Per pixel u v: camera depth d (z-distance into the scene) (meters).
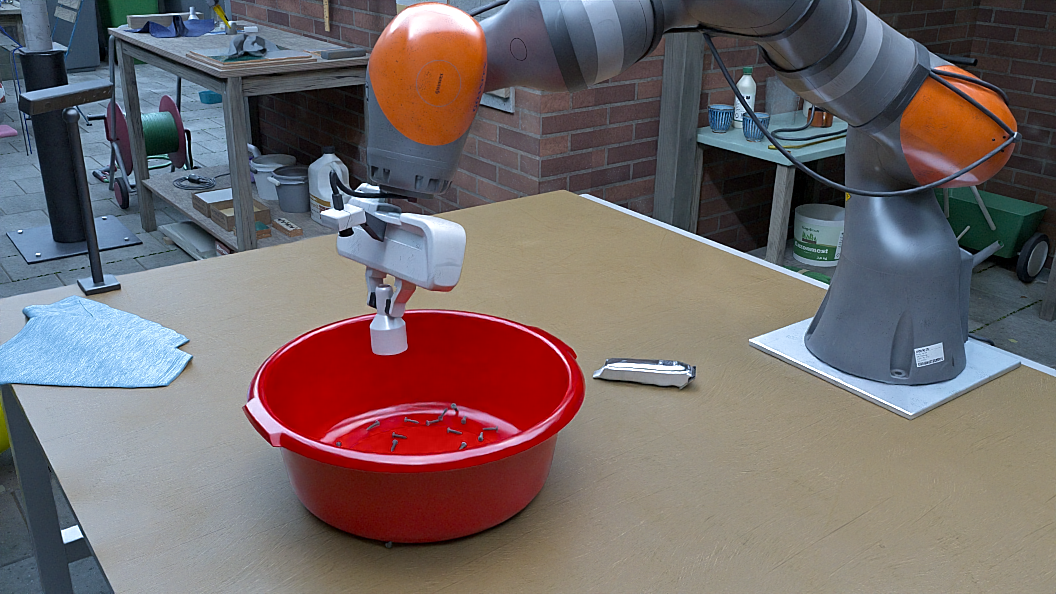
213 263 1.844
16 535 2.199
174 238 3.986
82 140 5.690
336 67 3.251
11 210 4.425
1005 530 1.097
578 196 2.305
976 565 1.038
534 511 1.115
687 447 1.252
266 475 1.174
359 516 1.025
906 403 1.351
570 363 1.160
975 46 3.975
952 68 1.256
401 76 1.007
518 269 1.843
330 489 1.022
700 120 3.106
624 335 1.572
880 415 1.340
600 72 1.088
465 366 1.309
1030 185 3.922
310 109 3.873
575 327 1.598
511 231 2.053
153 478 1.164
